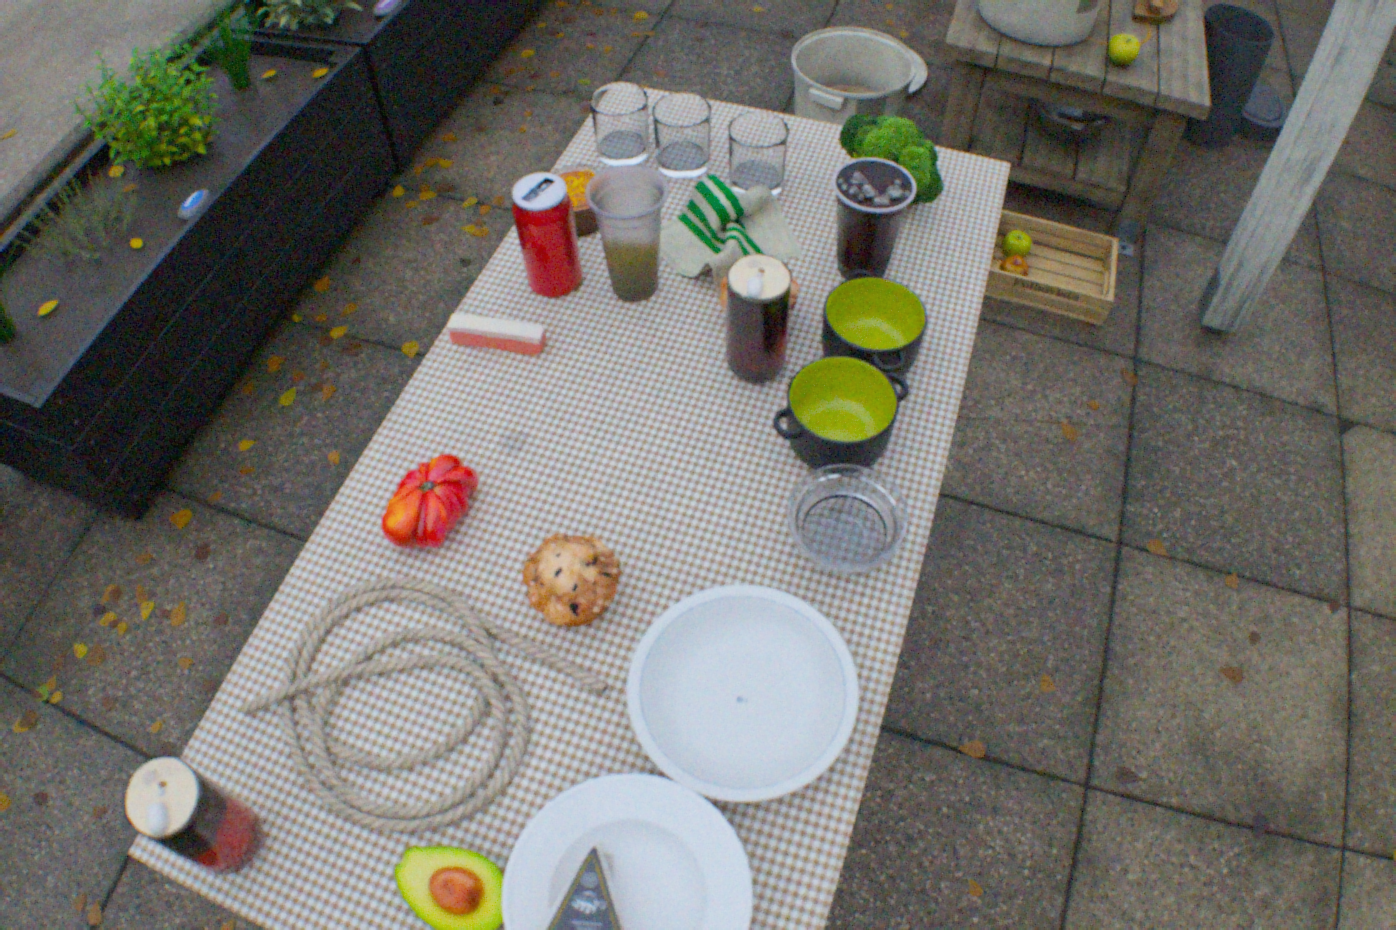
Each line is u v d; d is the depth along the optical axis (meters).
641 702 0.860
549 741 0.879
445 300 2.234
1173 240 2.337
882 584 0.968
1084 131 2.243
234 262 1.948
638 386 1.120
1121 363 2.101
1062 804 1.545
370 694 0.905
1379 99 2.776
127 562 1.834
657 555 0.991
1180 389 2.055
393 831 0.823
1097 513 1.875
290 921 0.780
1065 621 1.741
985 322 2.173
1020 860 1.494
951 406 1.097
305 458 1.978
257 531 1.876
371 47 2.180
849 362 1.046
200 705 1.661
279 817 0.834
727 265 1.194
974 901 1.459
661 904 0.787
